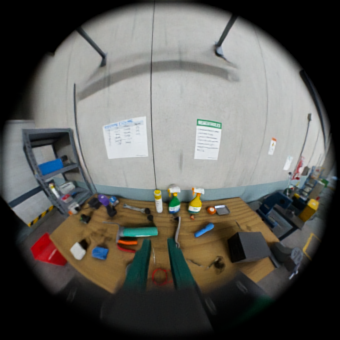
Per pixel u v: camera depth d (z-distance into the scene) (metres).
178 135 0.463
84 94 0.286
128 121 0.427
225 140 0.445
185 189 0.643
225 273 0.137
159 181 0.620
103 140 0.485
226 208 0.534
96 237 0.295
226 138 0.438
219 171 0.553
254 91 0.222
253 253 0.122
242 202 0.558
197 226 0.437
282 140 0.316
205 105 0.360
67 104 0.285
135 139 0.482
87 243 0.235
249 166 0.508
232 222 0.401
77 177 0.695
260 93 0.210
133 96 0.351
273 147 0.380
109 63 0.192
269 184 0.584
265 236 0.197
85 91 0.274
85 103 0.327
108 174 0.624
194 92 0.328
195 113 0.391
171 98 0.358
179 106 0.380
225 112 0.359
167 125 0.438
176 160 0.537
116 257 0.227
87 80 0.227
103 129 0.445
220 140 0.450
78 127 0.417
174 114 0.405
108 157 0.547
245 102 0.290
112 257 0.220
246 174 0.546
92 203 0.512
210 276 0.147
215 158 0.509
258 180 0.567
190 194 0.666
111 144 0.499
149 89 0.332
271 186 0.598
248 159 0.482
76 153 0.513
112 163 0.572
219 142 0.455
